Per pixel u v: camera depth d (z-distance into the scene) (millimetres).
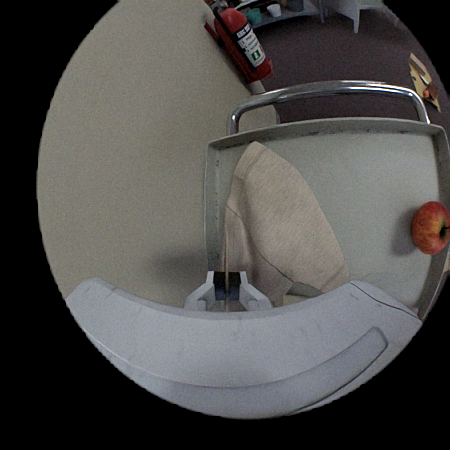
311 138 183
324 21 826
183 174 239
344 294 54
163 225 193
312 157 181
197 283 243
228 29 233
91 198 87
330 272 143
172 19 140
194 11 184
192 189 260
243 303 79
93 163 89
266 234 157
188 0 147
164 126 195
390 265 107
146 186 168
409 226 99
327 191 169
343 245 151
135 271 130
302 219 160
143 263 146
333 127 159
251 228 171
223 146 249
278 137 205
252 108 211
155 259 168
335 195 163
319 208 157
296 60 1011
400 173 114
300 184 166
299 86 164
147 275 147
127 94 120
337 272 138
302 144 189
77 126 58
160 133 189
